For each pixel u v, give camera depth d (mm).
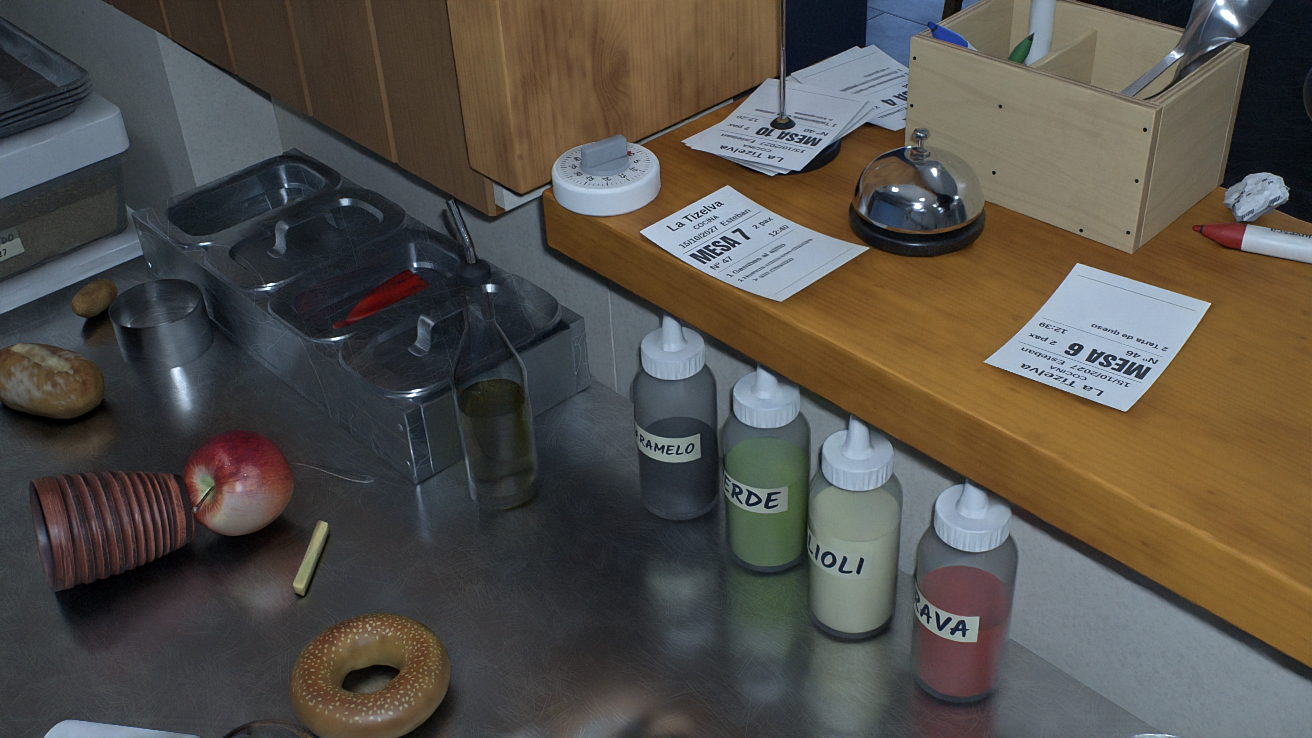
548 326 1163
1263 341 797
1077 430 743
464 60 948
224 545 1077
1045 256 879
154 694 961
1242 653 825
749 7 1048
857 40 1199
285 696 954
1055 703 918
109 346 1301
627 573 1033
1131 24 924
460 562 1050
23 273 1450
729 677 949
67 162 1412
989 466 765
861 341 816
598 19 952
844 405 833
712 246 904
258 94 1462
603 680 952
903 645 964
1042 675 937
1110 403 749
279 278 1238
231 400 1225
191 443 1179
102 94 1547
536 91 941
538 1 911
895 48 3917
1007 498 765
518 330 1156
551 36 930
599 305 1177
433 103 1033
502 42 907
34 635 1011
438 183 1079
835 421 1012
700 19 1018
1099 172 865
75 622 1020
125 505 1019
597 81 974
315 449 1165
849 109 1008
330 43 1109
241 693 958
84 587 1048
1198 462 718
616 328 1173
